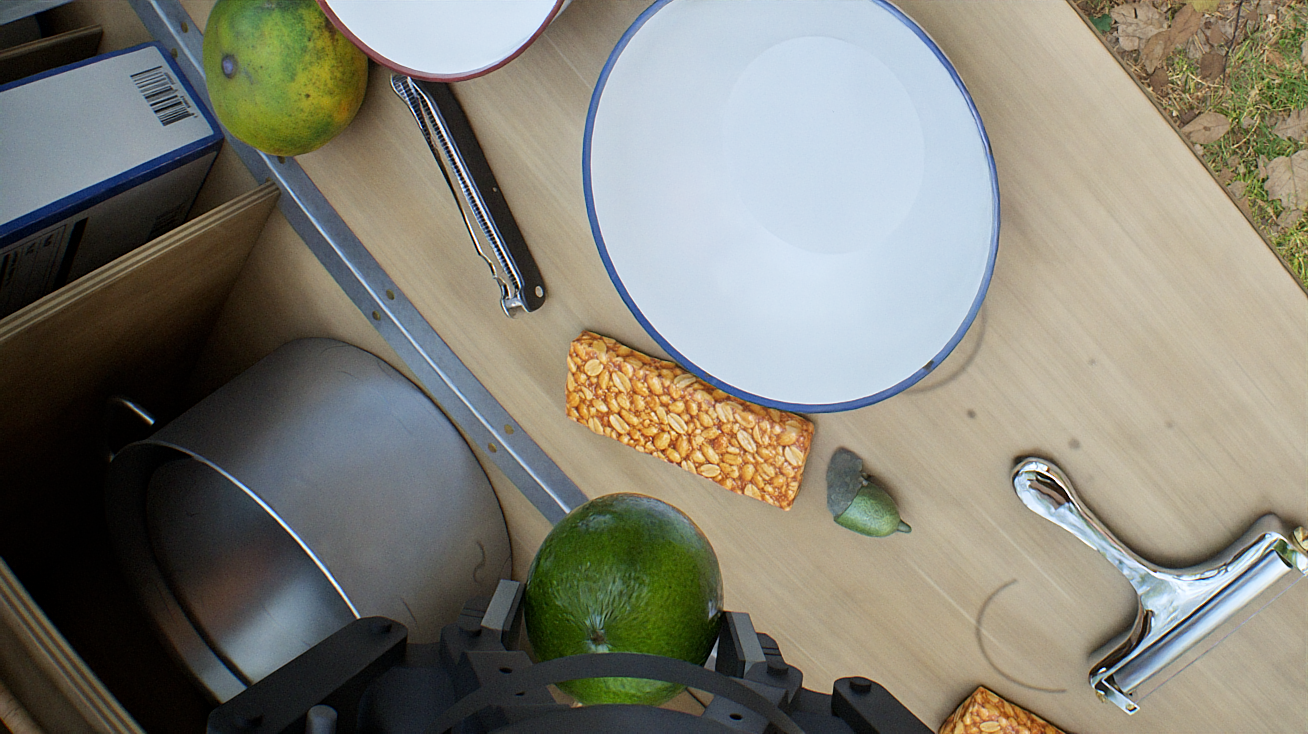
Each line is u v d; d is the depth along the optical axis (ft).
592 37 1.192
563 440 1.384
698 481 1.349
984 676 1.349
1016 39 1.085
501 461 1.423
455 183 1.211
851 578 1.342
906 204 1.154
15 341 0.905
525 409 1.384
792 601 1.379
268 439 1.173
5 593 0.733
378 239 1.360
